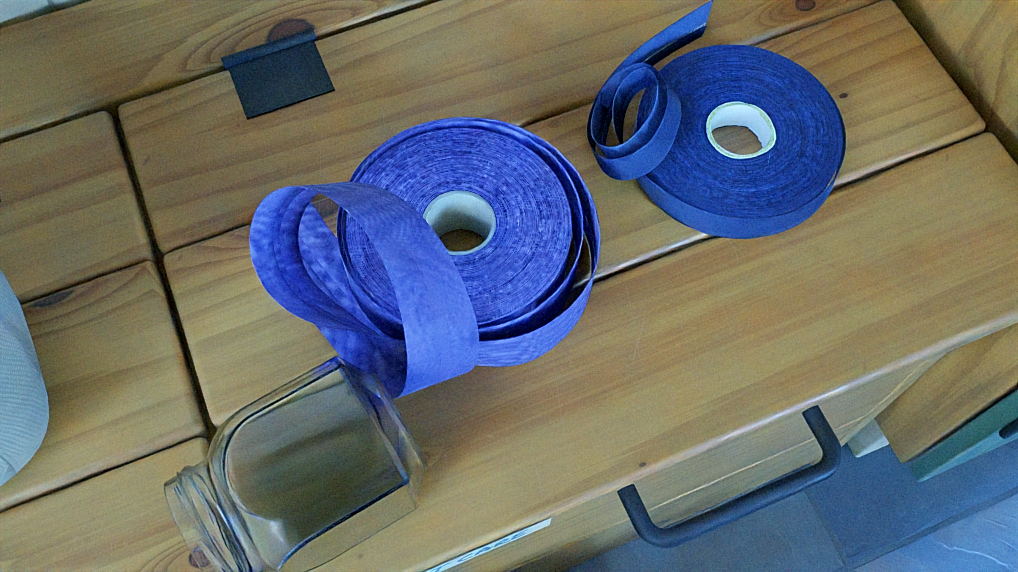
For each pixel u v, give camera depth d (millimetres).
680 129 566
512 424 512
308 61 611
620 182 574
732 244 557
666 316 538
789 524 945
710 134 564
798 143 562
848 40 618
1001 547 935
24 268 551
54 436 509
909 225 562
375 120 593
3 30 623
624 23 624
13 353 435
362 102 599
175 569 481
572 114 595
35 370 476
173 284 547
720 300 542
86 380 522
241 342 532
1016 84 584
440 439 508
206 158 582
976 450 808
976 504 953
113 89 603
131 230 561
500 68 610
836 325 535
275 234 510
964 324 535
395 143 541
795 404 517
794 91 577
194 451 506
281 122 593
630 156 536
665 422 512
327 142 586
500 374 523
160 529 489
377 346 530
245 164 580
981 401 734
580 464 503
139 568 481
